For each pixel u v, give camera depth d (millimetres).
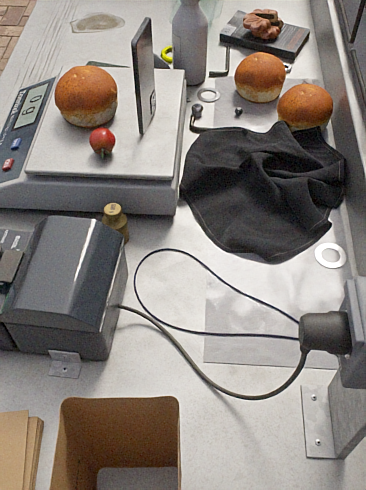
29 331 629
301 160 889
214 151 932
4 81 1073
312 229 806
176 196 820
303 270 774
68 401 434
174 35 988
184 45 990
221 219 833
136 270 772
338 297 745
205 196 867
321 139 953
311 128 935
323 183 842
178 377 670
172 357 688
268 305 734
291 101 928
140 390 659
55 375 669
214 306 735
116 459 575
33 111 906
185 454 611
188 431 627
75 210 828
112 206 762
